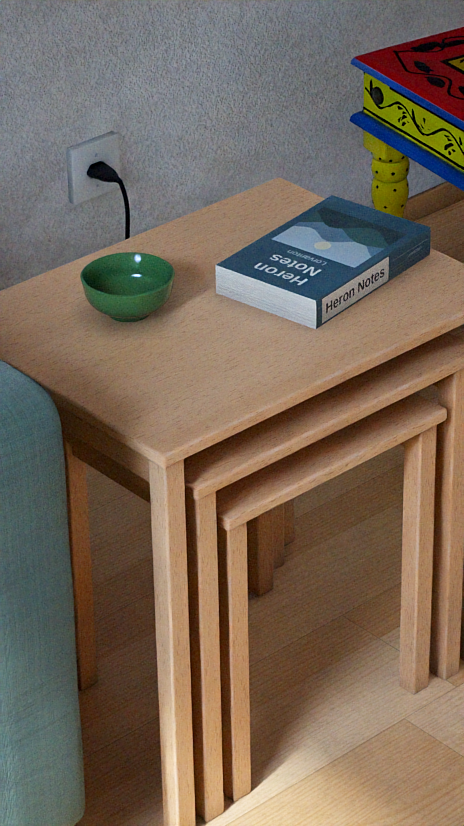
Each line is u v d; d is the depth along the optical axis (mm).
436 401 3425
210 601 2532
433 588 2831
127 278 2648
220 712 2615
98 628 2983
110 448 2472
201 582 2511
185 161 3514
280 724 2818
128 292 2641
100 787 2729
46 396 2256
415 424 2650
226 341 2567
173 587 2475
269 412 2459
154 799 2710
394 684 2879
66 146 3349
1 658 2324
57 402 2490
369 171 3792
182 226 2794
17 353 2553
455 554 2796
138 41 3364
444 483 2747
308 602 3022
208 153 3539
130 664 2920
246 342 2564
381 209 3477
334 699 2856
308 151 3681
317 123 3670
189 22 3415
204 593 2521
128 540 3144
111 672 2908
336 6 3601
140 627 2983
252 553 3007
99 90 3350
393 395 2593
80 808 2486
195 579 2513
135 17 3344
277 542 3063
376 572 3074
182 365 2526
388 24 3692
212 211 2825
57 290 2669
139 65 3383
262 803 2701
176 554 2459
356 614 2998
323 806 2695
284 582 3059
